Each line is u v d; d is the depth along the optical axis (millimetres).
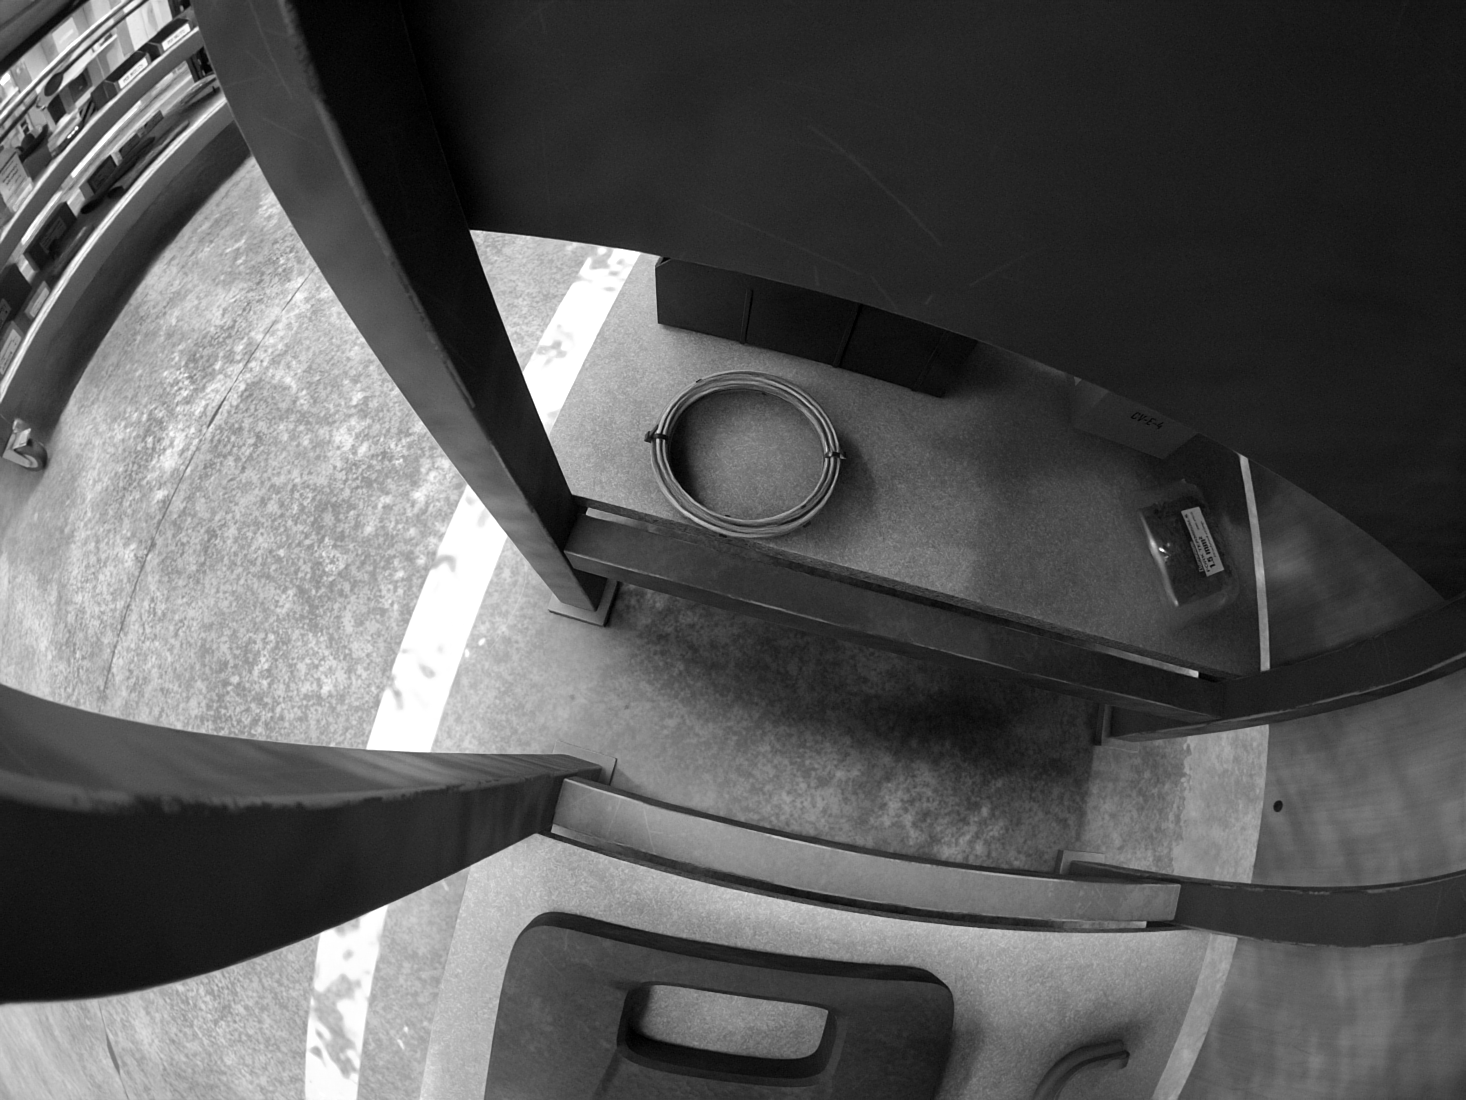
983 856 503
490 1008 271
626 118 128
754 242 161
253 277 711
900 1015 258
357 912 115
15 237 271
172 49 409
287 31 65
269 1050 352
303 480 592
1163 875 366
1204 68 64
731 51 104
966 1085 264
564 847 312
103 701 464
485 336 210
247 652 516
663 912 303
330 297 694
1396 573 244
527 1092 227
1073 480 425
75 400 616
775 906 308
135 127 1133
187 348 657
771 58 104
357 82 94
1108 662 392
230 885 68
